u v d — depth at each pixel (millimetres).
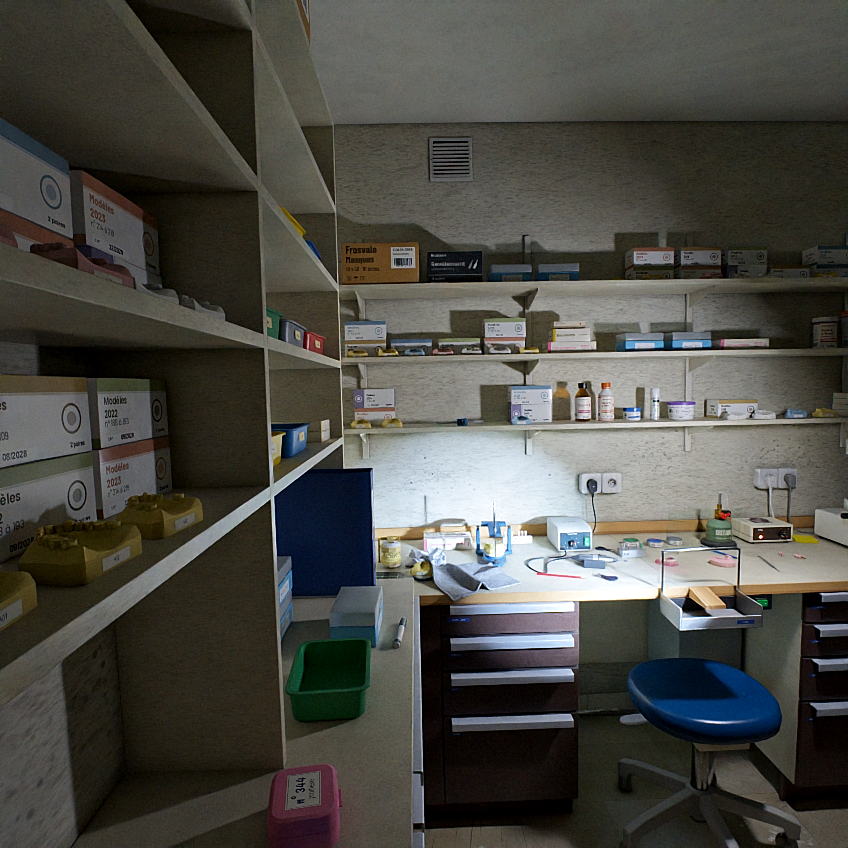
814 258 2116
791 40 1650
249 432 721
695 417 2224
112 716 725
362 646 1027
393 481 2252
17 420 428
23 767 557
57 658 290
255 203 699
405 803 688
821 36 1631
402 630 1162
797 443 2272
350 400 2224
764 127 2174
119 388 583
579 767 2022
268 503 728
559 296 2209
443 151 2150
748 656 2006
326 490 1362
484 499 2264
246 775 744
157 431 671
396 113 2069
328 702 858
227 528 559
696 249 2089
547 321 2215
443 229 2181
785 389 2254
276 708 749
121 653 739
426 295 2122
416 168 2161
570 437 2252
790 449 2273
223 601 737
